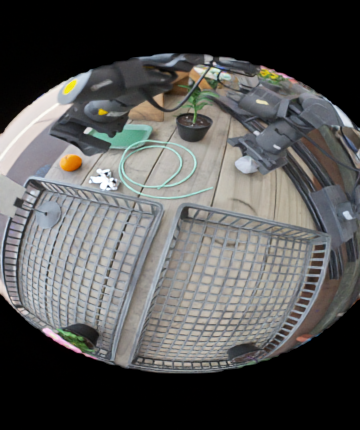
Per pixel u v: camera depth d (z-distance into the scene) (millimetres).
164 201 348
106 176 337
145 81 83
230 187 370
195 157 391
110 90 82
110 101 125
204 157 393
